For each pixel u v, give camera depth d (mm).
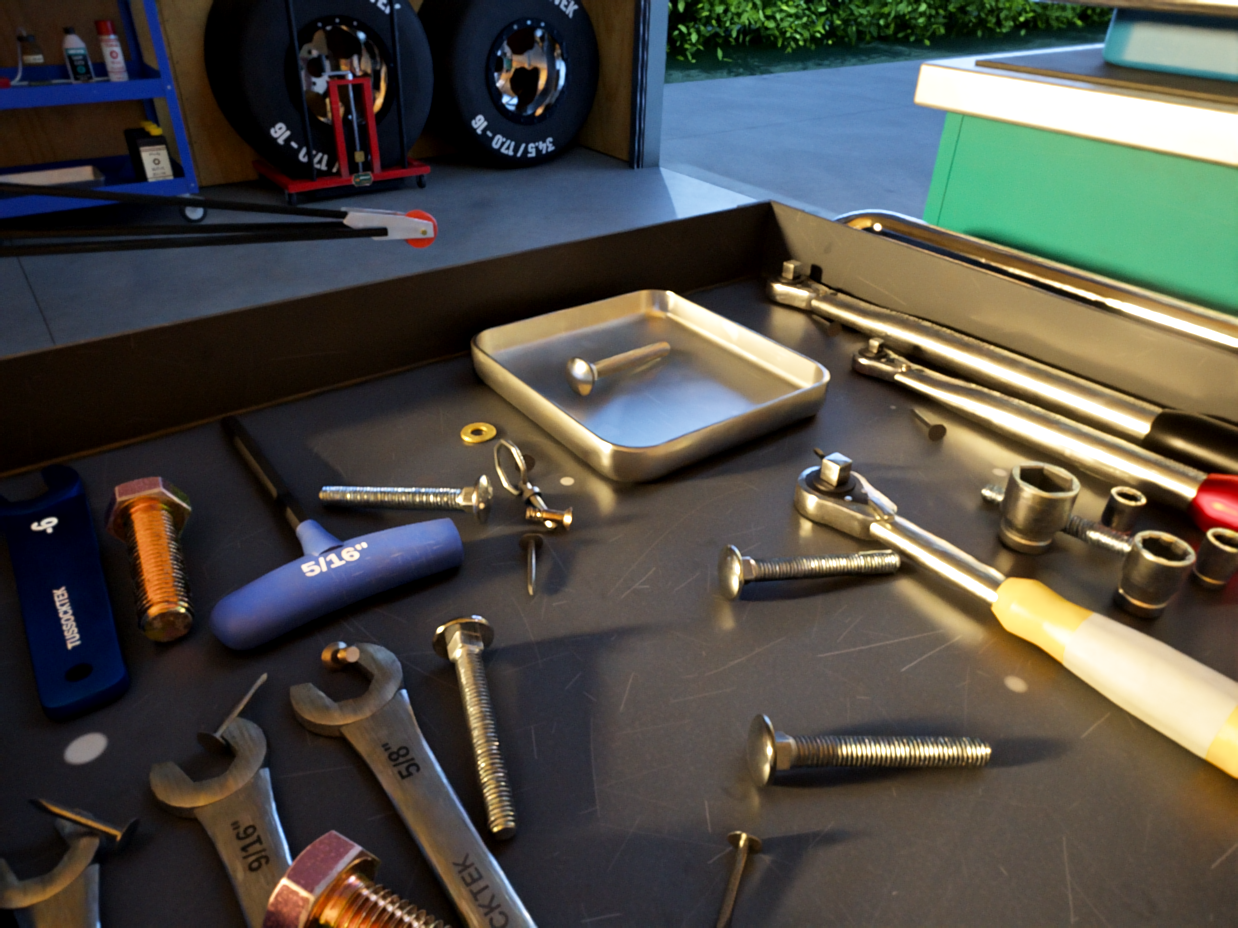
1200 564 346
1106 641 290
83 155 3339
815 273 603
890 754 261
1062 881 238
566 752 270
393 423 442
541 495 377
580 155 4357
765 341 492
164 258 2914
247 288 2705
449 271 484
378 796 255
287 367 451
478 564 347
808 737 262
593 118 4361
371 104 3401
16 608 318
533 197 3678
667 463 397
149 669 295
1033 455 432
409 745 263
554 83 4010
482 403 462
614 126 4243
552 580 340
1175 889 237
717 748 273
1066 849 246
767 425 432
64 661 287
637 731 278
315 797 254
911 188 3984
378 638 310
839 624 323
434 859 232
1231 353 453
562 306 545
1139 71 597
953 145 659
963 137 650
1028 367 467
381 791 256
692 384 482
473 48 3610
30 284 2683
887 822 252
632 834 247
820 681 299
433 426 440
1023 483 350
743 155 4459
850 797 259
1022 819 254
